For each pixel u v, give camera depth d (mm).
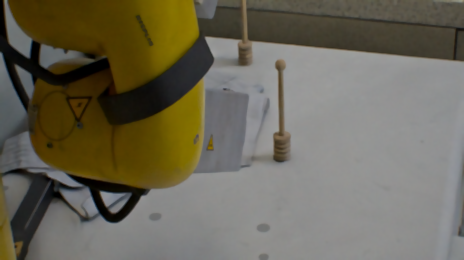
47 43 612
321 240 910
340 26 1301
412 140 1052
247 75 1196
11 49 570
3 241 651
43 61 1313
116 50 576
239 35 1354
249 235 921
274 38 1340
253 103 1095
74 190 994
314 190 980
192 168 643
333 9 1293
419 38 1275
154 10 570
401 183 983
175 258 897
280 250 900
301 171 1010
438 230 915
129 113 595
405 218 933
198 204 968
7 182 1017
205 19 1359
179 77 591
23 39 1252
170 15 579
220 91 746
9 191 1003
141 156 613
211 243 913
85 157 630
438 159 1018
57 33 592
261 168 1018
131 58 576
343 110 1113
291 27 1324
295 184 990
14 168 1029
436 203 951
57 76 601
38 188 968
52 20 585
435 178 988
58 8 578
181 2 588
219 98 745
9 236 662
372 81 1169
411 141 1050
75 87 628
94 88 627
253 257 893
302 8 1306
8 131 1237
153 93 584
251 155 1035
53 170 1023
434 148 1036
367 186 981
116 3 563
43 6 583
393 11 1268
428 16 1257
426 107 1110
